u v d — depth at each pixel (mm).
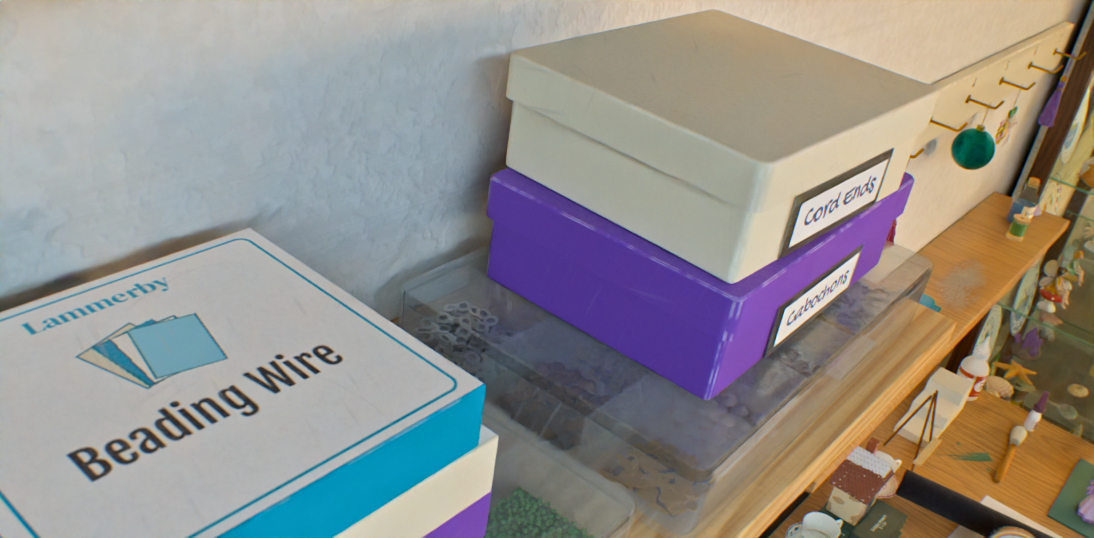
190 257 327
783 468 459
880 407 531
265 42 385
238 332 295
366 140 452
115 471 239
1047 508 1520
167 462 245
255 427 260
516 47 505
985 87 1209
